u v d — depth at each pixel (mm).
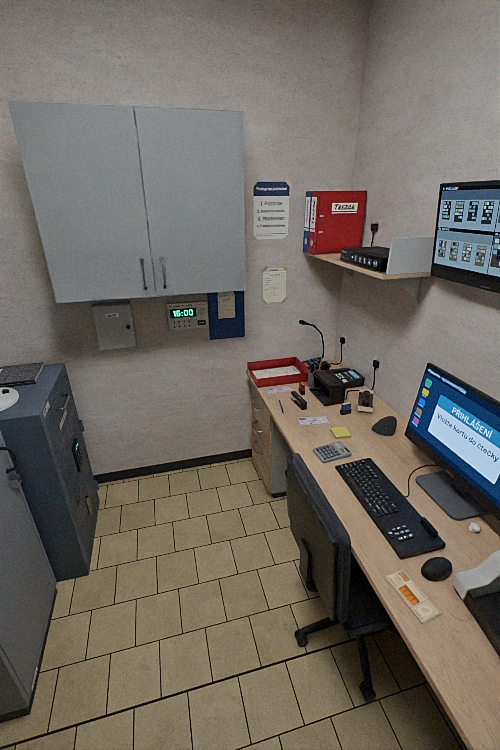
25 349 2037
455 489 1401
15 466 1425
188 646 1604
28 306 1948
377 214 1904
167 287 1754
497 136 1222
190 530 2167
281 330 2387
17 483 1442
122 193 1543
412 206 1648
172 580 1883
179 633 1652
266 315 2315
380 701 1422
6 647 1264
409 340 1777
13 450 1512
